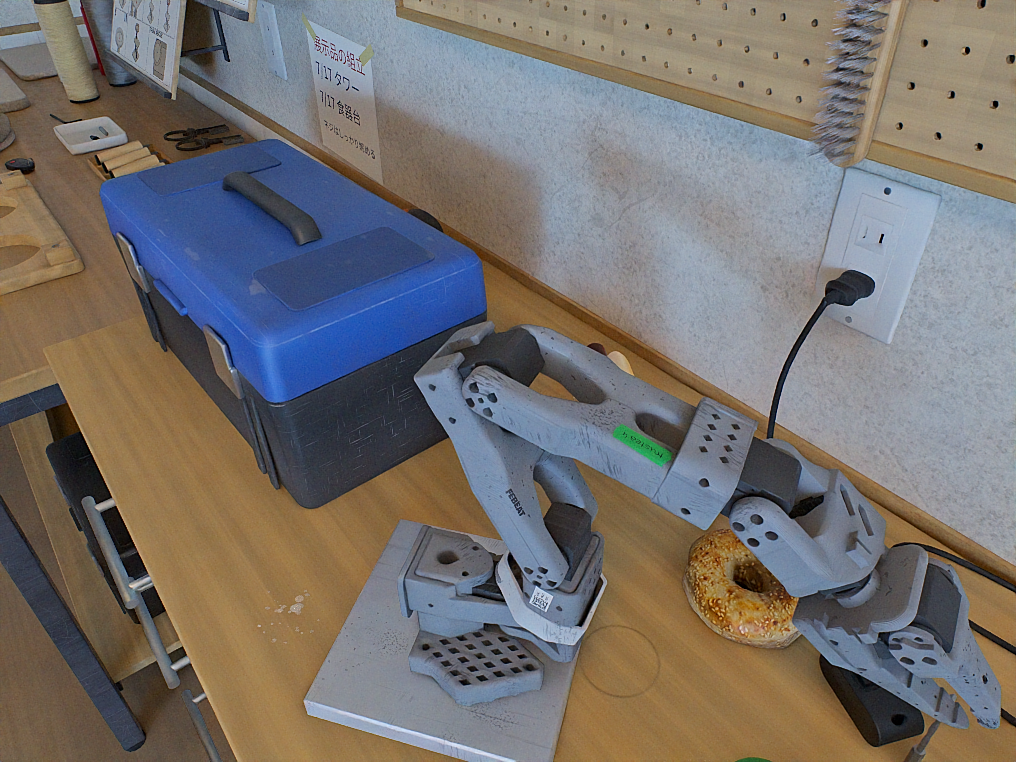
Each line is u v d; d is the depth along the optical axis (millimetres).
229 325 556
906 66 462
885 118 484
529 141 824
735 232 644
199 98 1743
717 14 553
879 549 348
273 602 557
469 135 913
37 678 1442
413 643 508
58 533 1527
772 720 477
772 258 624
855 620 336
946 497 579
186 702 1012
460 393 365
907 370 564
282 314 544
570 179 793
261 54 1344
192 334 672
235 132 1559
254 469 673
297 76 1255
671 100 645
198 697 1018
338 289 568
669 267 725
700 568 536
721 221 652
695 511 334
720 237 660
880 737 450
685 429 355
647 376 771
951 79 444
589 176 767
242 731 479
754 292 653
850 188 539
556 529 418
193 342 686
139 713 1381
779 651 516
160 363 808
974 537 573
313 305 550
